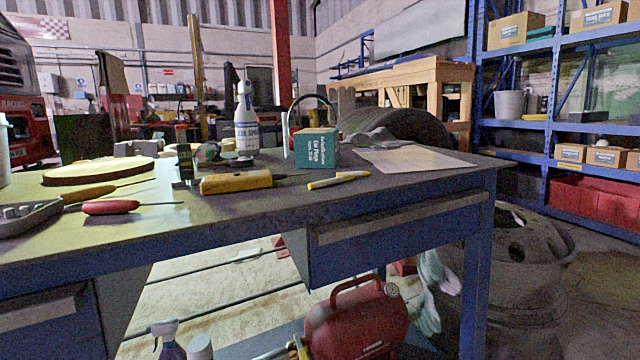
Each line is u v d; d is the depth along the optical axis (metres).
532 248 0.907
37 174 0.670
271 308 1.348
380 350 0.830
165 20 6.719
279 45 1.692
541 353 0.963
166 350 0.760
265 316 1.298
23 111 3.291
